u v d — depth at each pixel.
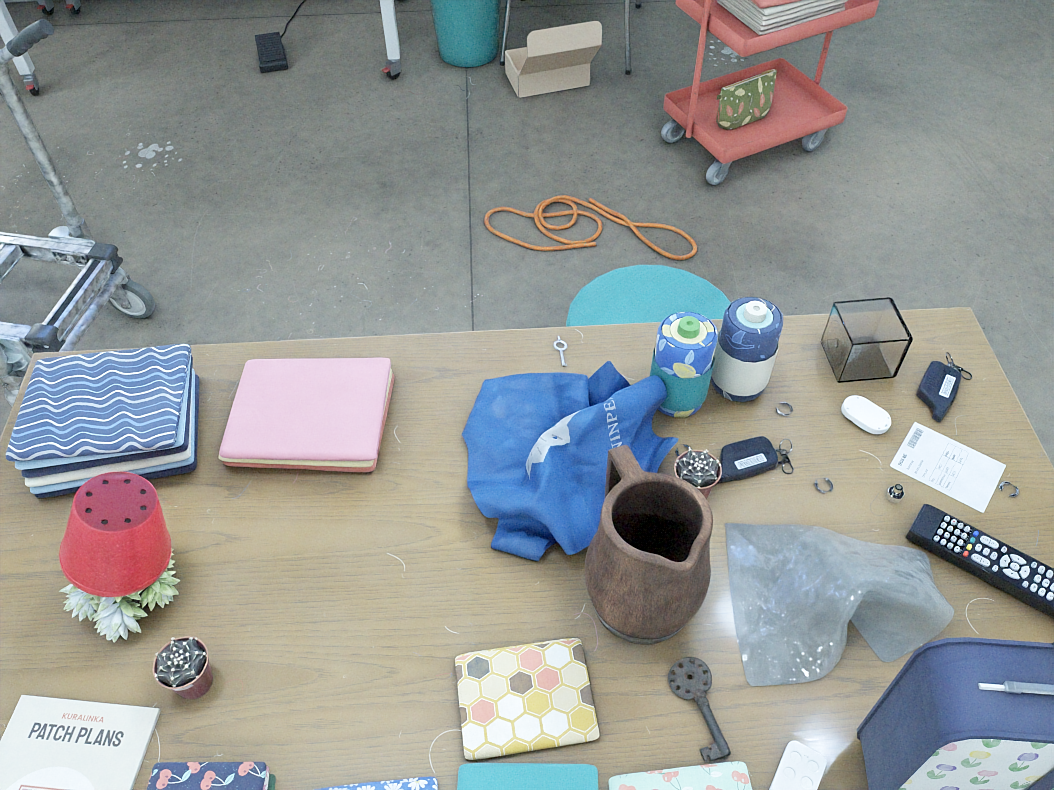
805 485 1.109
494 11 3.005
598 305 1.698
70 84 3.087
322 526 1.080
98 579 0.923
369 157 2.803
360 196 2.682
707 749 0.904
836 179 2.706
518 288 2.425
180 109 2.983
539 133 2.873
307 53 3.195
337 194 2.689
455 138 2.861
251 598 1.021
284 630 0.996
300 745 0.917
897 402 1.190
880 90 3.004
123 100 3.021
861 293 2.397
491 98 3.002
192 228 2.599
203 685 0.935
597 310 1.690
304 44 3.234
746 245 2.523
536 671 0.949
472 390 1.212
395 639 0.988
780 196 2.658
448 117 2.935
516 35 3.256
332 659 0.974
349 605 1.015
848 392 1.202
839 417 1.175
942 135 2.840
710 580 1.029
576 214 2.590
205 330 2.340
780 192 2.670
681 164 2.762
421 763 0.904
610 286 1.730
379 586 1.029
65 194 2.080
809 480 1.114
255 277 2.465
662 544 1.013
